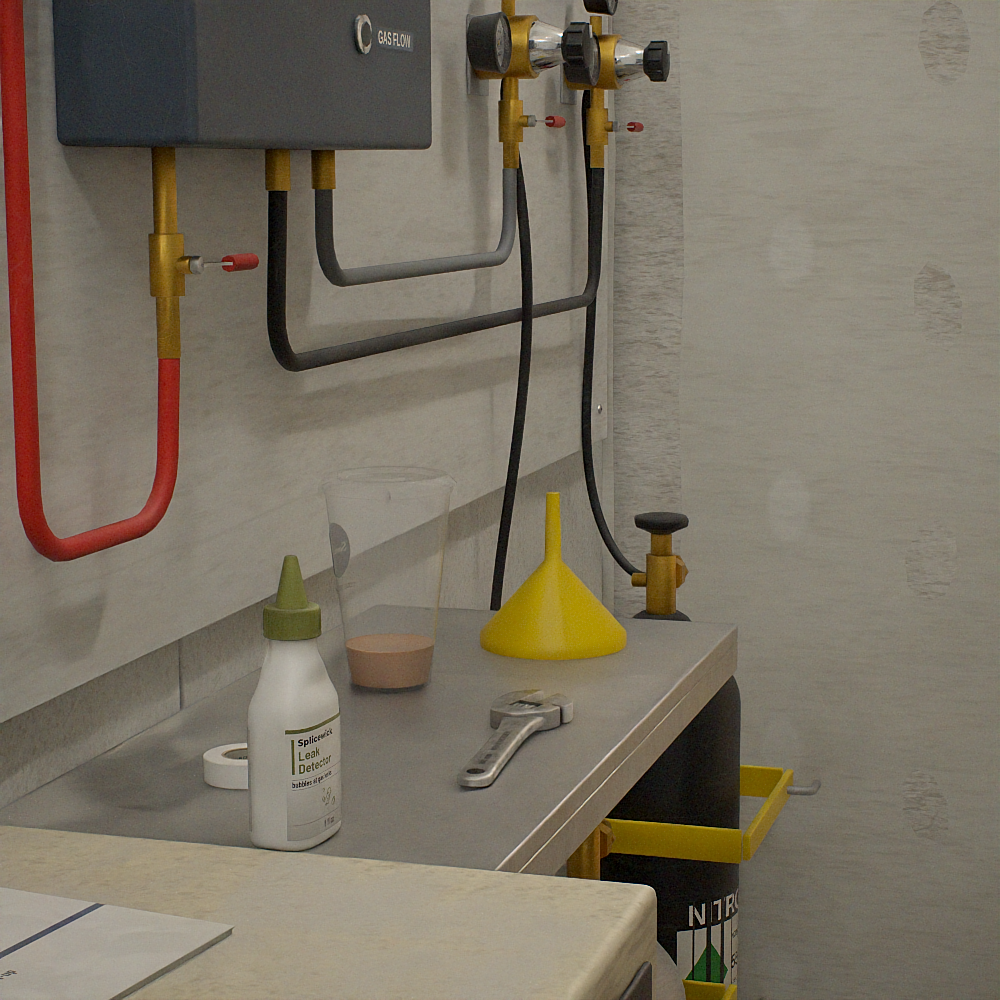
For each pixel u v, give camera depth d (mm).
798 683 2714
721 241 2661
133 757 1461
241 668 1695
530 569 2450
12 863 1008
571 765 1436
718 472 2704
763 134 2627
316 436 1771
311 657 1258
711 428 2699
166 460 1431
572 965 875
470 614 1923
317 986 854
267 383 1671
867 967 2741
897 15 2561
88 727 1458
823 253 2627
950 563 2636
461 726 1538
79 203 1376
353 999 840
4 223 1289
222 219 1581
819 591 2689
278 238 1611
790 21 2598
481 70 2045
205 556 1576
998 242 2565
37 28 1317
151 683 1546
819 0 2585
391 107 1632
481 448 2193
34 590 1341
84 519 1399
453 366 2098
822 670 2702
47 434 1349
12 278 1254
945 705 2664
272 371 1679
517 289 2289
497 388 2236
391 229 1919
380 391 1908
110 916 924
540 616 1759
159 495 1426
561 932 912
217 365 1583
